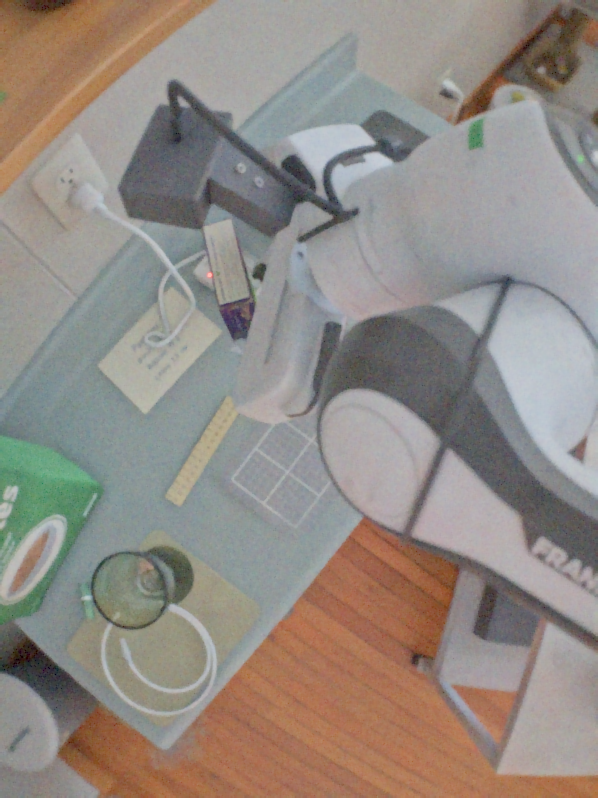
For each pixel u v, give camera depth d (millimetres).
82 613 706
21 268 557
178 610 700
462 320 222
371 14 790
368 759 1423
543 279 256
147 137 290
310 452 745
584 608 188
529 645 1183
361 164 336
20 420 717
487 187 233
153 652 694
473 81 1631
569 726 738
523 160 218
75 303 696
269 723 1445
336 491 736
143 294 786
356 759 1423
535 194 220
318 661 1481
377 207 293
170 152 288
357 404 218
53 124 267
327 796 1398
